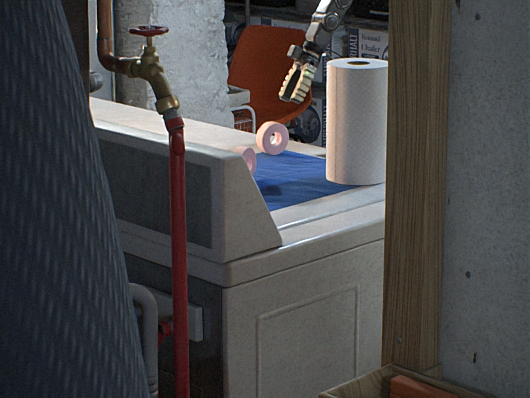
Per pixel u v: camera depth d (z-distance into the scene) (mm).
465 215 1489
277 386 2224
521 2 1377
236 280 2099
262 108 5631
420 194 1482
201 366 2173
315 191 2486
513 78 1404
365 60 2558
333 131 2526
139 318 2197
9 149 331
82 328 347
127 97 4300
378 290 2370
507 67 1407
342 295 2300
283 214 2340
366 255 2326
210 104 4361
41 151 339
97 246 354
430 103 1450
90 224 352
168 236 2170
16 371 332
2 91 331
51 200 340
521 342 1464
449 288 1527
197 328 2139
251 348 2159
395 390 1513
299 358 2250
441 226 1508
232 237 2083
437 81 1451
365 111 2491
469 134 1463
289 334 2220
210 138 2966
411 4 1438
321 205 2398
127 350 364
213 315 2124
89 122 359
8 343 331
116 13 4262
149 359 2000
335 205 2399
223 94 4386
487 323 1495
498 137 1434
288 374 2238
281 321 2199
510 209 1441
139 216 2214
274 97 5616
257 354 2170
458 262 1510
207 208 2080
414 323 1526
